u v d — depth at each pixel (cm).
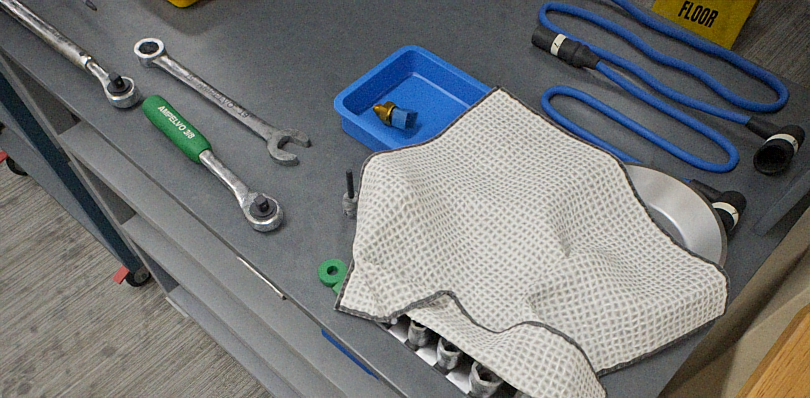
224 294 97.0
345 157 53.1
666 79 57.8
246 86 57.1
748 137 54.4
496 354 38.3
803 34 189.2
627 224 47.5
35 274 148.4
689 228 47.1
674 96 56.0
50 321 142.6
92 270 149.1
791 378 38.3
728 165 51.9
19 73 74.9
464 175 49.0
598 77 57.9
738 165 53.0
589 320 42.5
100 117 55.1
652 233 47.0
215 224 49.8
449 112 55.1
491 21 61.5
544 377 37.9
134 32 60.3
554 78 57.8
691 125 54.5
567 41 57.3
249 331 94.1
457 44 59.9
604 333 42.5
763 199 51.3
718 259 43.8
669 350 44.8
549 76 57.9
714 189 49.1
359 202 45.8
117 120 55.0
